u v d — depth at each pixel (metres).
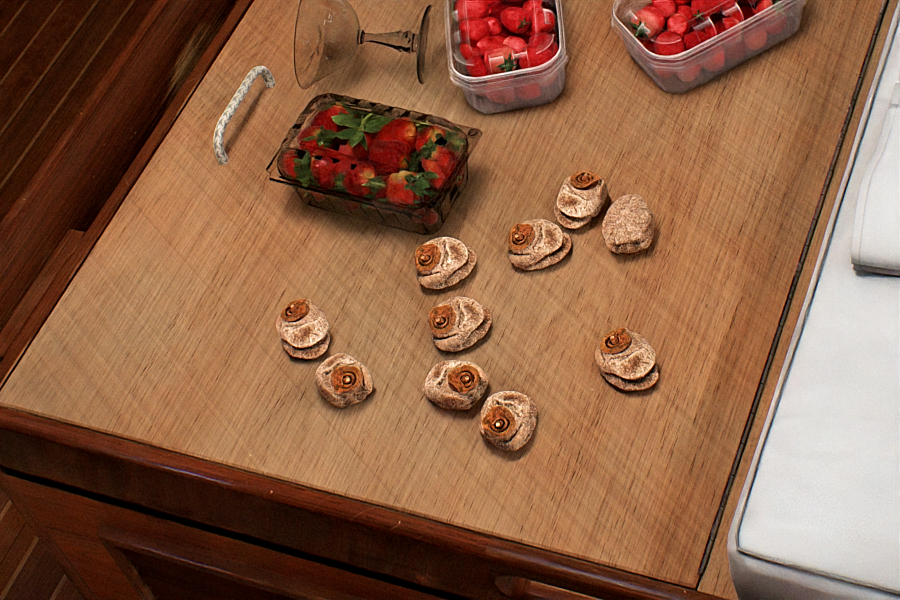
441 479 1.438
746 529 1.227
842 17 1.722
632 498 1.390
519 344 1.519
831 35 1.708
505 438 1.427
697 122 1.662
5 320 1.658
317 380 1.502
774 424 1.282
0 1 2.763
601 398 1.463
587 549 1.367
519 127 1.704
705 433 1.419
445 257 1.570
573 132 1.685
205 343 1.590
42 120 2.543
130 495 1.486
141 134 1.826
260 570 1.497
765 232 1.552
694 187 1.606
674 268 1.544
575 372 1.487
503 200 1.641
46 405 1.576
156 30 1.826
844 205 1.415
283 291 1.616
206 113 1.807
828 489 1.225
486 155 1.686
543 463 1.430
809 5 1.743
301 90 1.803
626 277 1.548
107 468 1.461
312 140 1.648
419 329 1.553
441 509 1.418
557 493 1.407
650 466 1.408
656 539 1.361
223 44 1.881
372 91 1.781
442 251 1.573
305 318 1.550
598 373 1.481
